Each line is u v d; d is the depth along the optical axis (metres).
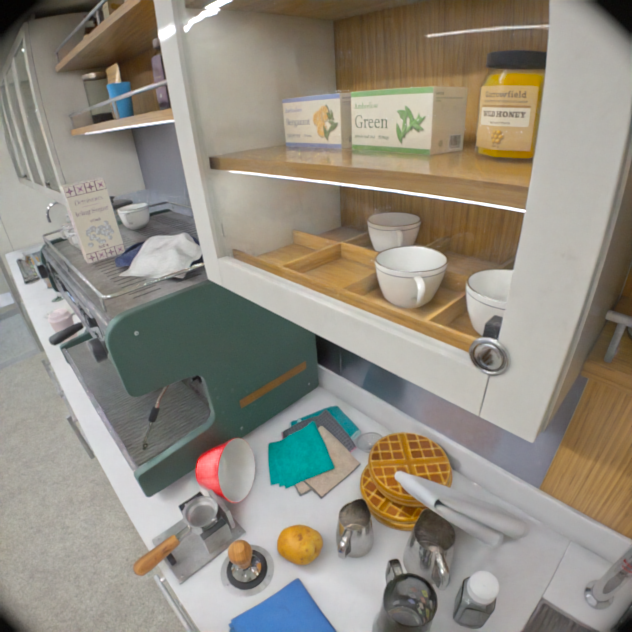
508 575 0.635
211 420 0.842
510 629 0.554
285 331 0.897
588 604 0.561
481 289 0.429
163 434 0.860
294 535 0.674
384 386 0.925
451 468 0.853
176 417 0.907
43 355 3.065
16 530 1.661
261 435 0.982
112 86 0.946
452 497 0.633
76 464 2.039
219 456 0.768
